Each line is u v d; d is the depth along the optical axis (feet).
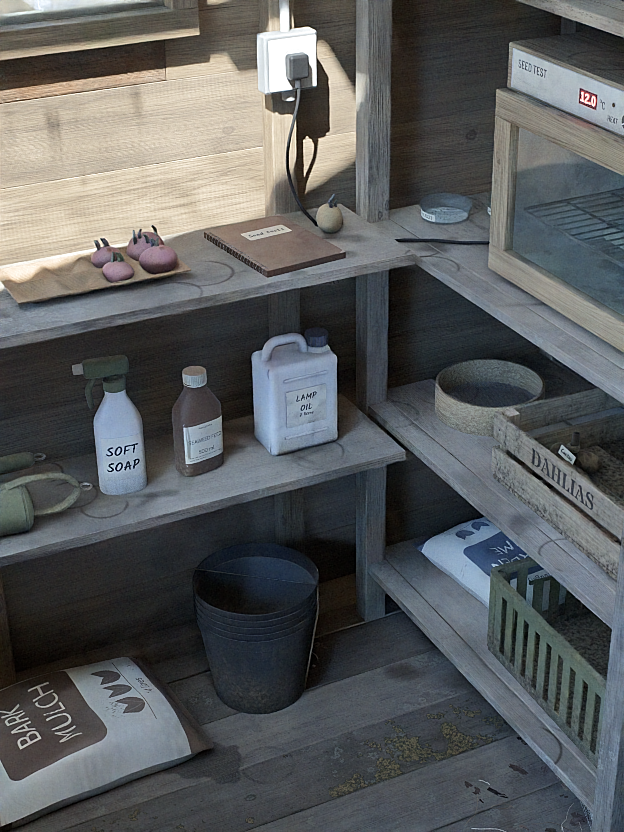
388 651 9.356
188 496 7.937
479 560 9.039
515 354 9.701
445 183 8.859
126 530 7.719
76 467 8.235
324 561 9.729
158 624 9.327
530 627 8.052
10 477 8.147
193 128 7.959
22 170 7.627
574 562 7.316
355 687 9.038
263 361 8.127
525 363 9.334
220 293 7.279
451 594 9.116
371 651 9.359
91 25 7.309
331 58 8.153
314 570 8.792
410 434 8.519
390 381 9.325
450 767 8.385
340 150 8.432
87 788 8.104
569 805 8.100
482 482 8.023
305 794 8.206
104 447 7.809
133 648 9.179
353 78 8.269
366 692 8.994
